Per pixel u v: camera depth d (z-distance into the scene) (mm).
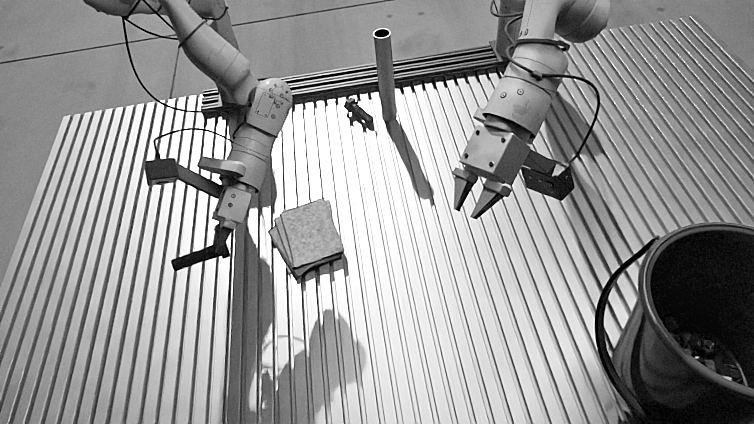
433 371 946
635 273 1034
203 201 1257
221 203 886
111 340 1042
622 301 1012
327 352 986
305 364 976
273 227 1177
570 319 985
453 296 1037
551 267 1059
